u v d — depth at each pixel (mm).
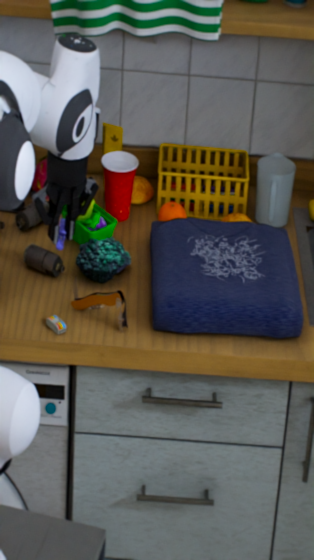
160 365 2316
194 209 2694
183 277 2387
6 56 1789
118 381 2382
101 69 2734
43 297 2414
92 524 2527
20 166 1676
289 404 2400
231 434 2429
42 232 2607
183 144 2805
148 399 2357
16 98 1766
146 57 2721
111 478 2478
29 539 2156
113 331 2340
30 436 1830
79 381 2383
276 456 2449
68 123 2051
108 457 2456
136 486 2485
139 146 2808
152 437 2442
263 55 2715
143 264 2535
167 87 2749
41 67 2734
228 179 2660
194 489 2486
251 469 2463
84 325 2349
